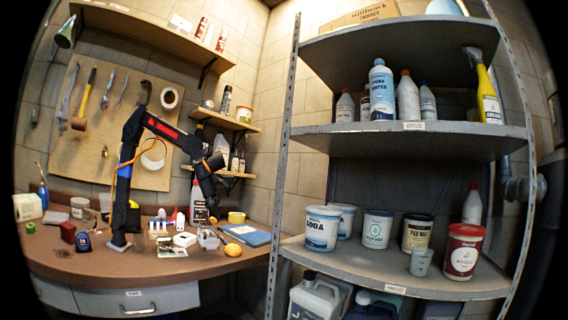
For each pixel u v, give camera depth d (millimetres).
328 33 528
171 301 399
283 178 577
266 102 1322
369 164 801
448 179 544
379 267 419
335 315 509
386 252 530
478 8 315
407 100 485
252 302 1187
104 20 361
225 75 1210
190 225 862
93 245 290
